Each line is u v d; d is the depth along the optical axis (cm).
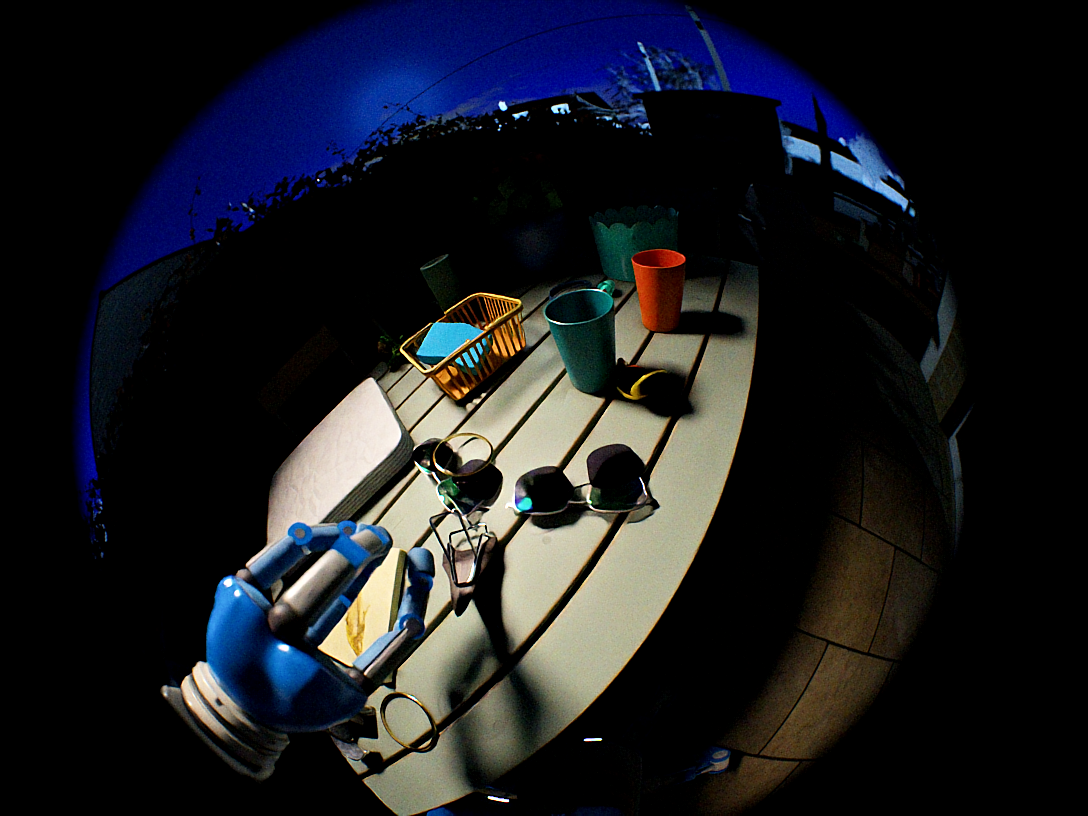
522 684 15.0
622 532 21.0
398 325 188.7
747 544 64.4
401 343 51.4
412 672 17.1
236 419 107.4
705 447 22.7
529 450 29.5
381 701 15.0
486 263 224.5
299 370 79.3
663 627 60.1
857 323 84.6
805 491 63.1
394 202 139.4
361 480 30.5
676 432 24.9
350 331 148.7
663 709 41.9
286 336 127.0
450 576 20.7
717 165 156.3
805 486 64.1
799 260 73.4
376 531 14.5
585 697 13.1
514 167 36.4
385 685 16.3
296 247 108.1
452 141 126.3
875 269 96.9
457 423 36.0
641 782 16.5
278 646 5.3
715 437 22.9
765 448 80.1
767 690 29.6
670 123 163.6
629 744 26.6
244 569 8.2
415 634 12.1
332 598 8.6
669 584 16.9
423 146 131.8
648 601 16.7
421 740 12.7
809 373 87.4
